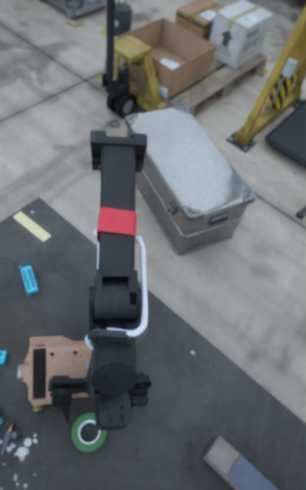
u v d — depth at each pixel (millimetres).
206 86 2727
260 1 4086
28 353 664
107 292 494
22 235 866
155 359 739
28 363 648
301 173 2524
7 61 2838
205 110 2790
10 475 600
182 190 1808
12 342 722
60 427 649
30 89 2676
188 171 1889
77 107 2626
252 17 2777
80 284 813
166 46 2929
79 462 623
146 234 2062
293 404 1631
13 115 2505
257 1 4086
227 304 1875
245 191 1855
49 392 619
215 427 681
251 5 2898
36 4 3408
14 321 747
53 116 2537
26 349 718
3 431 634
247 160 2530
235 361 1709
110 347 487
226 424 686
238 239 2125
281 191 2397
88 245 874
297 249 2137
